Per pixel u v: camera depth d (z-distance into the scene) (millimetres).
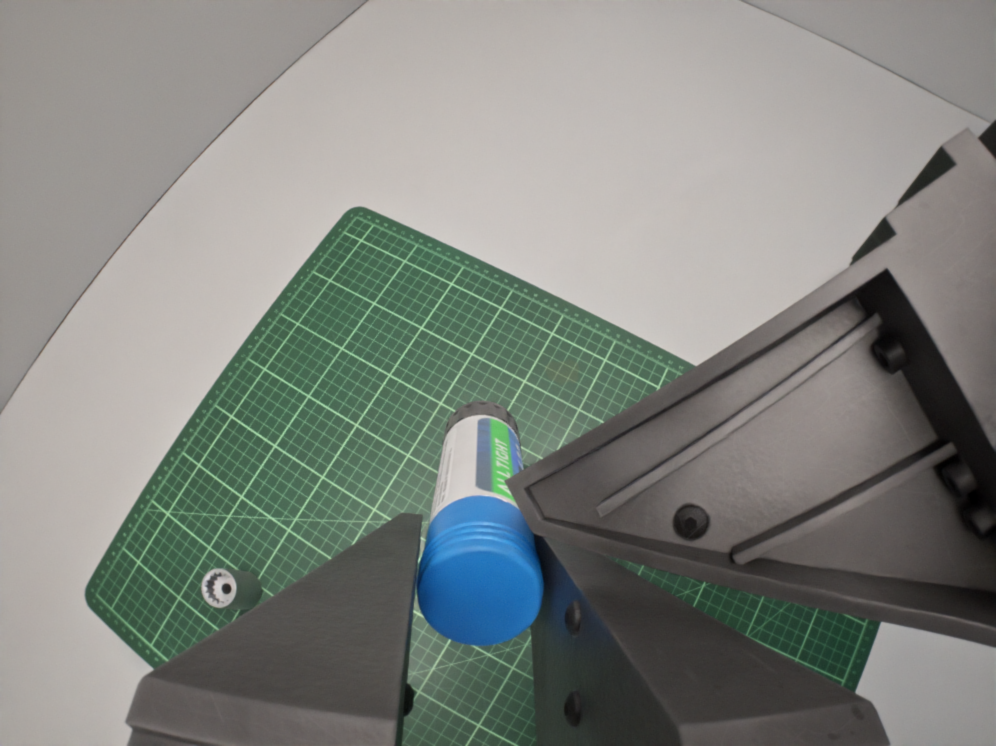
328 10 641
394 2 689
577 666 85
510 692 383
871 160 578
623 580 97
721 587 407
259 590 406
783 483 88
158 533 427
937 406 72
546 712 99
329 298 507
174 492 440
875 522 81
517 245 528
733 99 609
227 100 581
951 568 75
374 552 99
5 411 472
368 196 554
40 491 441
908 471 75
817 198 552
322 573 84
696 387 83
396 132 587
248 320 503
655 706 54
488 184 557
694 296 506
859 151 583
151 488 441
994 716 355
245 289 516
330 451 454
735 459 92
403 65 632
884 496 81
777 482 89
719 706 52
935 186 62
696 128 588
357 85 620
